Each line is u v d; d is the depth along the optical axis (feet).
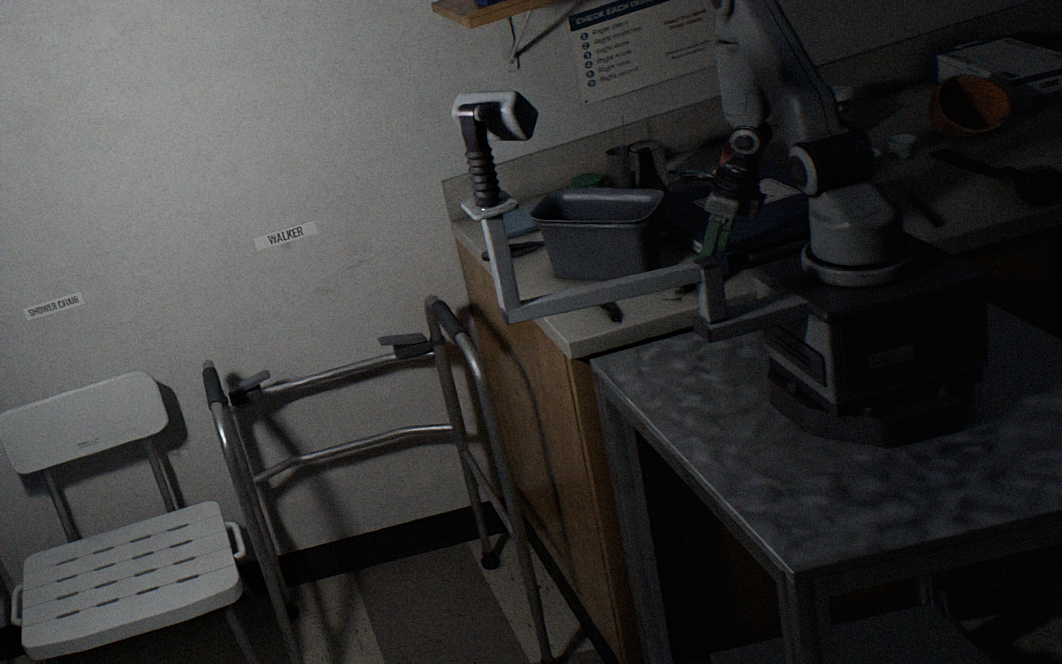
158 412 7.687
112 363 8.066
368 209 7.551
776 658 5.808
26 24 7.114
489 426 6.472
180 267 7.754
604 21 6.994
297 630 8.292
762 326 4.398
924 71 7.022
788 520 4.210
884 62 7.006
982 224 5.368
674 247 6.168
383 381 8.069
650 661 6.258
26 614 7.366
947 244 5.387
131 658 8.627
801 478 4.388
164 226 7.636
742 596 6.326
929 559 3.946
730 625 6.409
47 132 7.393
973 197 5.613
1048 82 6.176
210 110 7.306
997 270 5.507
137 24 7.097
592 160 7.305
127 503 8.542
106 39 7.139
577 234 6.030
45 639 7.059
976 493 4.026
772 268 4.653
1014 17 6.877
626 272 5.947
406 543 8.609
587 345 5.649
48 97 7.299
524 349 6.624
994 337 4.767
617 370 5.478
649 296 5.787
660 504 6.096
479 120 4.218
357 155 7.403
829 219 4.353
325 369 8.042
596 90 7.168
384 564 8.638
